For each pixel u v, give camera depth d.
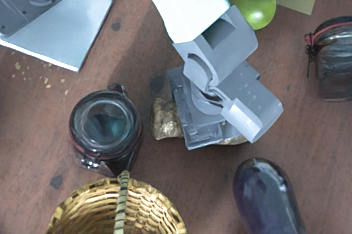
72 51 1.148
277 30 1.191
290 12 1.206
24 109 1.117
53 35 1.158
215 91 0.881
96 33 1.165
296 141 1.115
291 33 1.190
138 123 1.016
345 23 1.087
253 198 0.993
